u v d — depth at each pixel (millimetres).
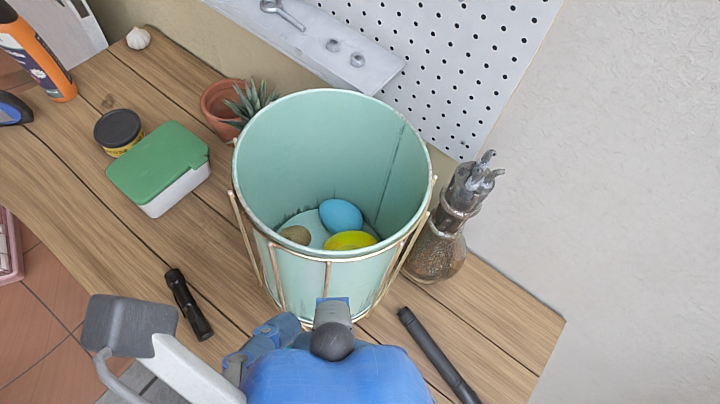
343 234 595
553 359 877
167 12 876
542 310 733
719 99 352
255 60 795
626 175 468
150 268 675
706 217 433
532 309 732
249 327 652
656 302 569
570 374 875
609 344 712
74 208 705
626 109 414
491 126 519
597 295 645
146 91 854
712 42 330
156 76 878
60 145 763
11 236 1387
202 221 729
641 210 486
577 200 542
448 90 522
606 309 654
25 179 719
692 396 662
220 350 629
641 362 686
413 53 516
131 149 689
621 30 363
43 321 1369
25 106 765
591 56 400
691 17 327
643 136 421
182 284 648
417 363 660
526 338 704
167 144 703
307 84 742
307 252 370
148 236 701
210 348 629
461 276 744
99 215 706
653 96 385
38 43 715
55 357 1320
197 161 694
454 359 671
